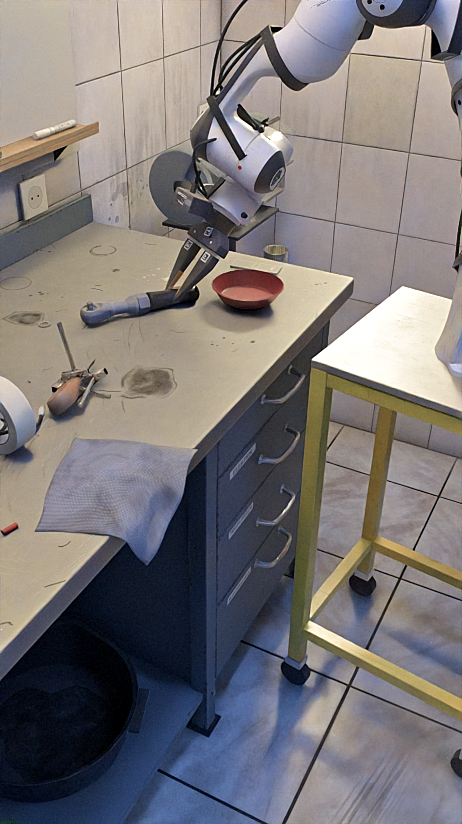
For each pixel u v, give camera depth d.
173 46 2.158
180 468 1.186
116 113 2.012
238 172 1.479
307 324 1.580
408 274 2.460
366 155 2.338
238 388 1.382
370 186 2.378
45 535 1.071
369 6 1.183
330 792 1.713
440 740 1.819
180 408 1.328
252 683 1.939
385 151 2.307
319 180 2.443
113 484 1.143
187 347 1.497
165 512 1.151
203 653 1.683
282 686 1.933
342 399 2.801
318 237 2.538
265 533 1.818
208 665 1.708
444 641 2.054
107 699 1.738
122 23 1.937
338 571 1.966
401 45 2.148
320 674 1.966
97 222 2.064
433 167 2.267
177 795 1.702
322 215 2.495
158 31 2.078
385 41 2.162
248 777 1.738
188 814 1.668
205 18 2.263
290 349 1.513
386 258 2.467
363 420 2.803
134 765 1.616
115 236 1.942
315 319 1.601
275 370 1.471
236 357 1.469
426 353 1.472
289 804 1.689
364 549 2.031
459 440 2.665
